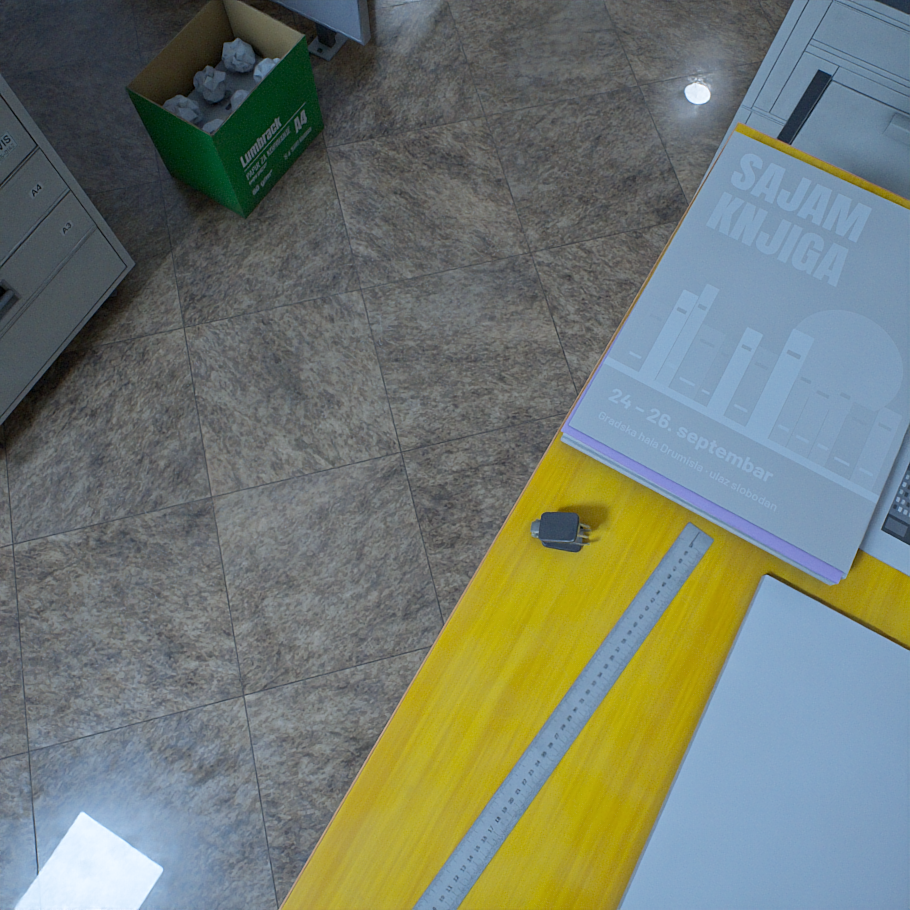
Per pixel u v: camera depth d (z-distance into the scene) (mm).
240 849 1315
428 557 1479
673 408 744
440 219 1723
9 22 1889
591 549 740
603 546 741
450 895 643
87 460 1533
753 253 801
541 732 685
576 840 659
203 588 1455
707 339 769
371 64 1862
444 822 662
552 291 1669
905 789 667
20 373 1452
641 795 671
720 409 745
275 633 1430
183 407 1571
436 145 1788
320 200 1735
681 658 708
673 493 738
